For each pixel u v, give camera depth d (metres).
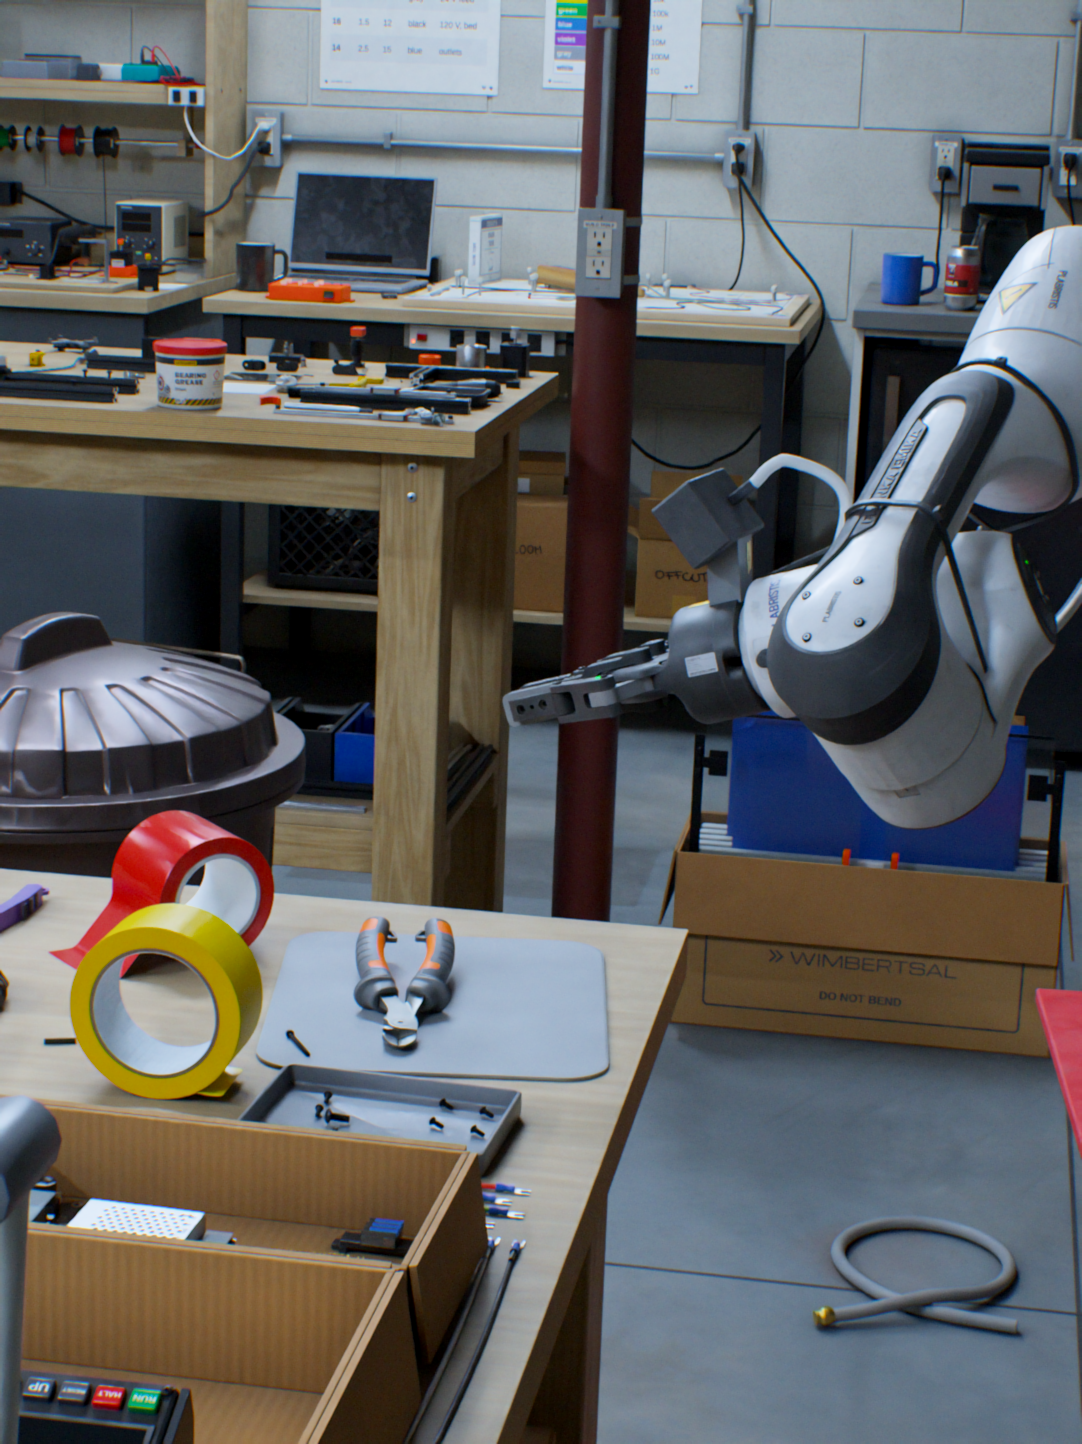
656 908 4.585
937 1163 3.574
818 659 1.527
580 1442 1.993
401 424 3.689
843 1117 3.717
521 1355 1.362
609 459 3.943
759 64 5.908
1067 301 1.695
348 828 3.962
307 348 6.137
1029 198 5.499
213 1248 1.304
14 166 6.243
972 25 5.815
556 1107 1.680
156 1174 1.502
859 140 5.910
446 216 6.100
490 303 5.463
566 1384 1.983
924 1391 2.964
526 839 4.953
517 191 6.061
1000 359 1.651
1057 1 5.774
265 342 6.237
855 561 1.560
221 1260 1.300
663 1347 3.042
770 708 1.724
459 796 4.069
